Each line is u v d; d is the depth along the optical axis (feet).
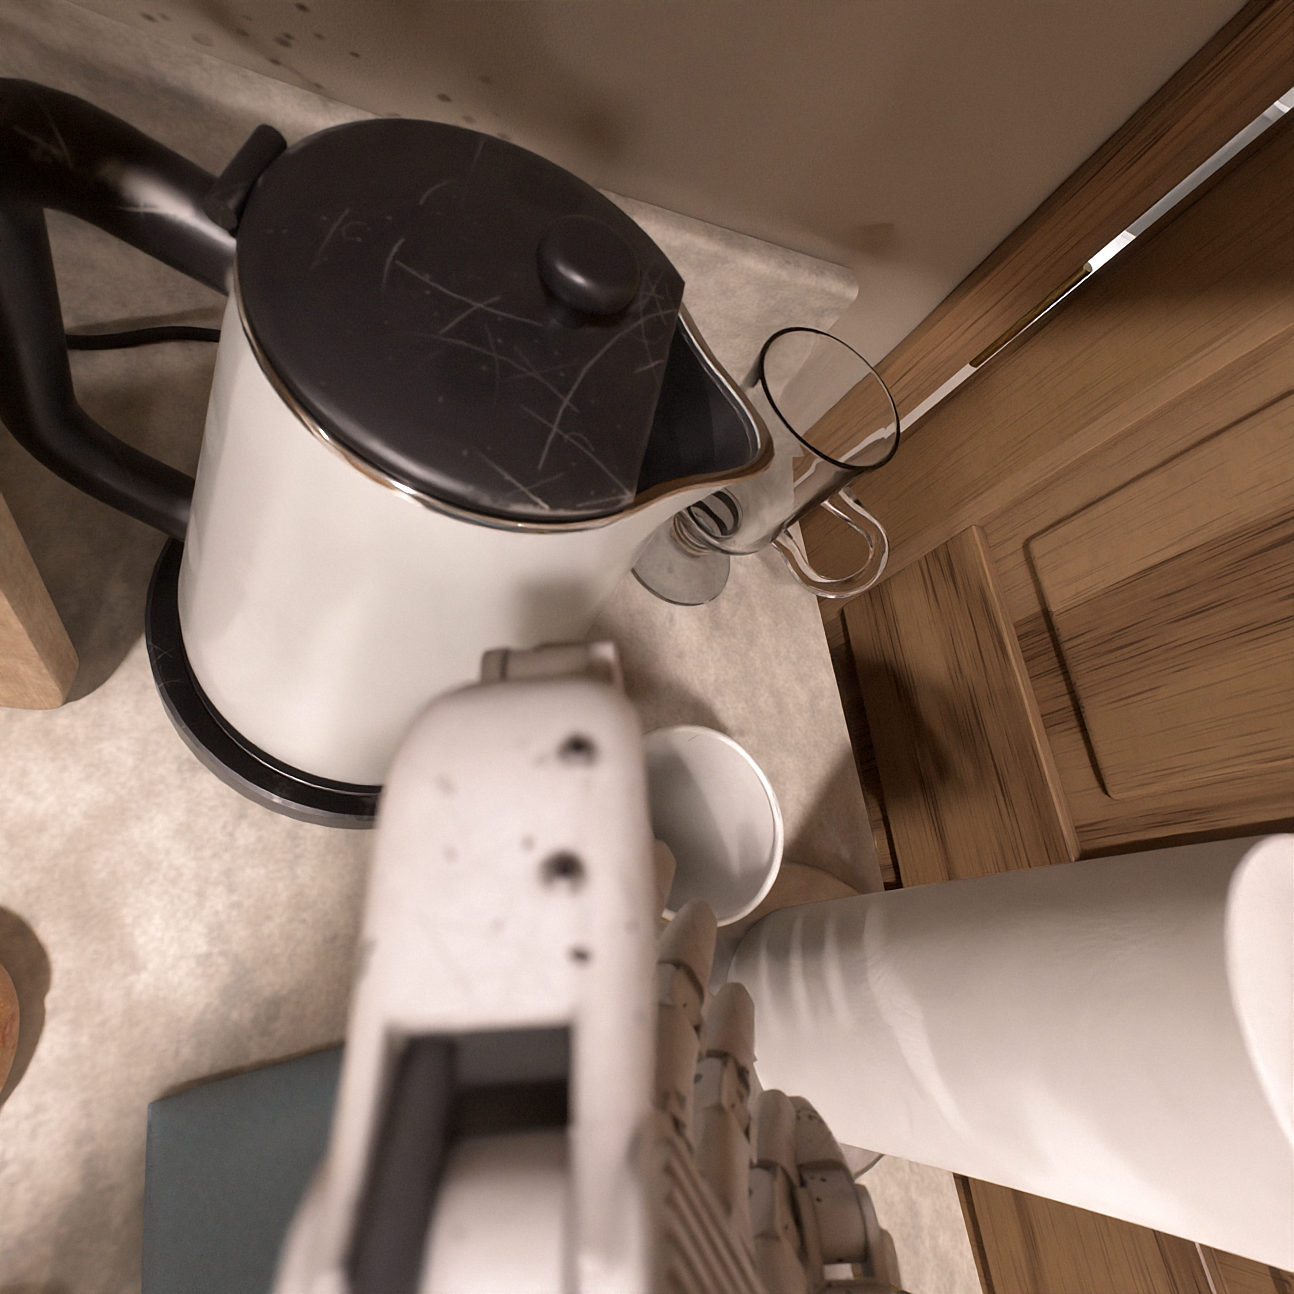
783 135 1.303
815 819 1.441
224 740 1.016
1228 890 0.639
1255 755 1.333
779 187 1.395
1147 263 1.552
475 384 0.557
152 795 1.008
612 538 0.651
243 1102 0.894
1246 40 1.231
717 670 1.473
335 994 1.012
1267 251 1.371
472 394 0.554
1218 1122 0.594
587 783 0.173
